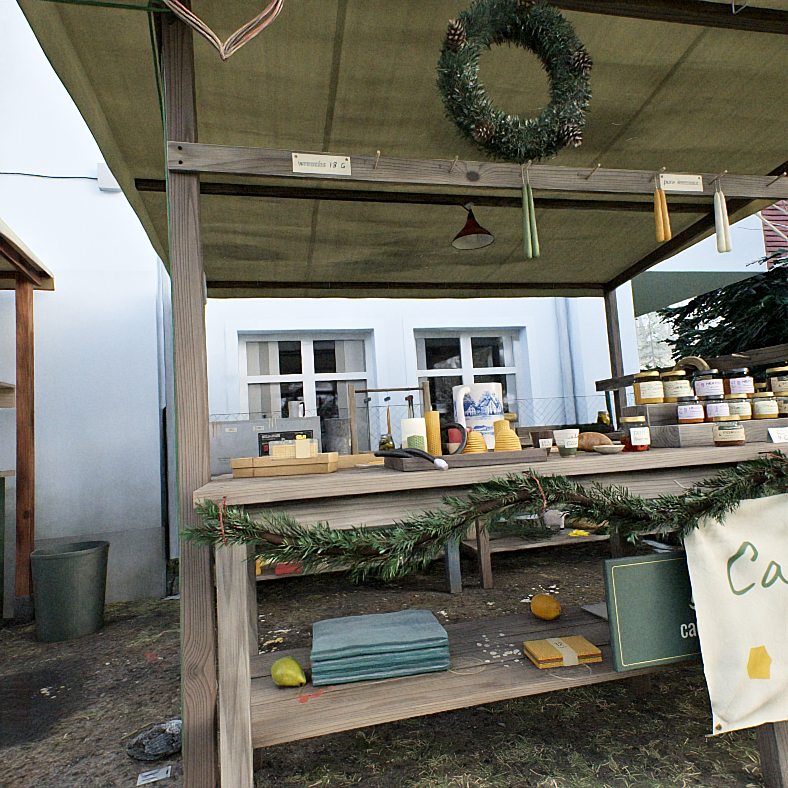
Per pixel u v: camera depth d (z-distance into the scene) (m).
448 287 3.819
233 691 1.010
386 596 2.946
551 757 1.432
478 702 1.173
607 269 3.868
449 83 1.022
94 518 3.232
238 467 1.336
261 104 1.982
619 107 2.171
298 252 3.128
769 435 1.439
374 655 1.290
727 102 2.226
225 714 1.003
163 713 1.814
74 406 3.267
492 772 1.385
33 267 3.098
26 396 3.034
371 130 2.149
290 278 3.511
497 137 1.037
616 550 1.796
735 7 1.787
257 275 3.425
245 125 2.089
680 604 1.225
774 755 1.271
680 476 1.285
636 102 2.156
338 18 1.681
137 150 2.203
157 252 2.907
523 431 3.500
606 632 1.481
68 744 1.672
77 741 1.684
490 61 1.896
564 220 3.079
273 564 3.030
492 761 1.429
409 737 1.564
